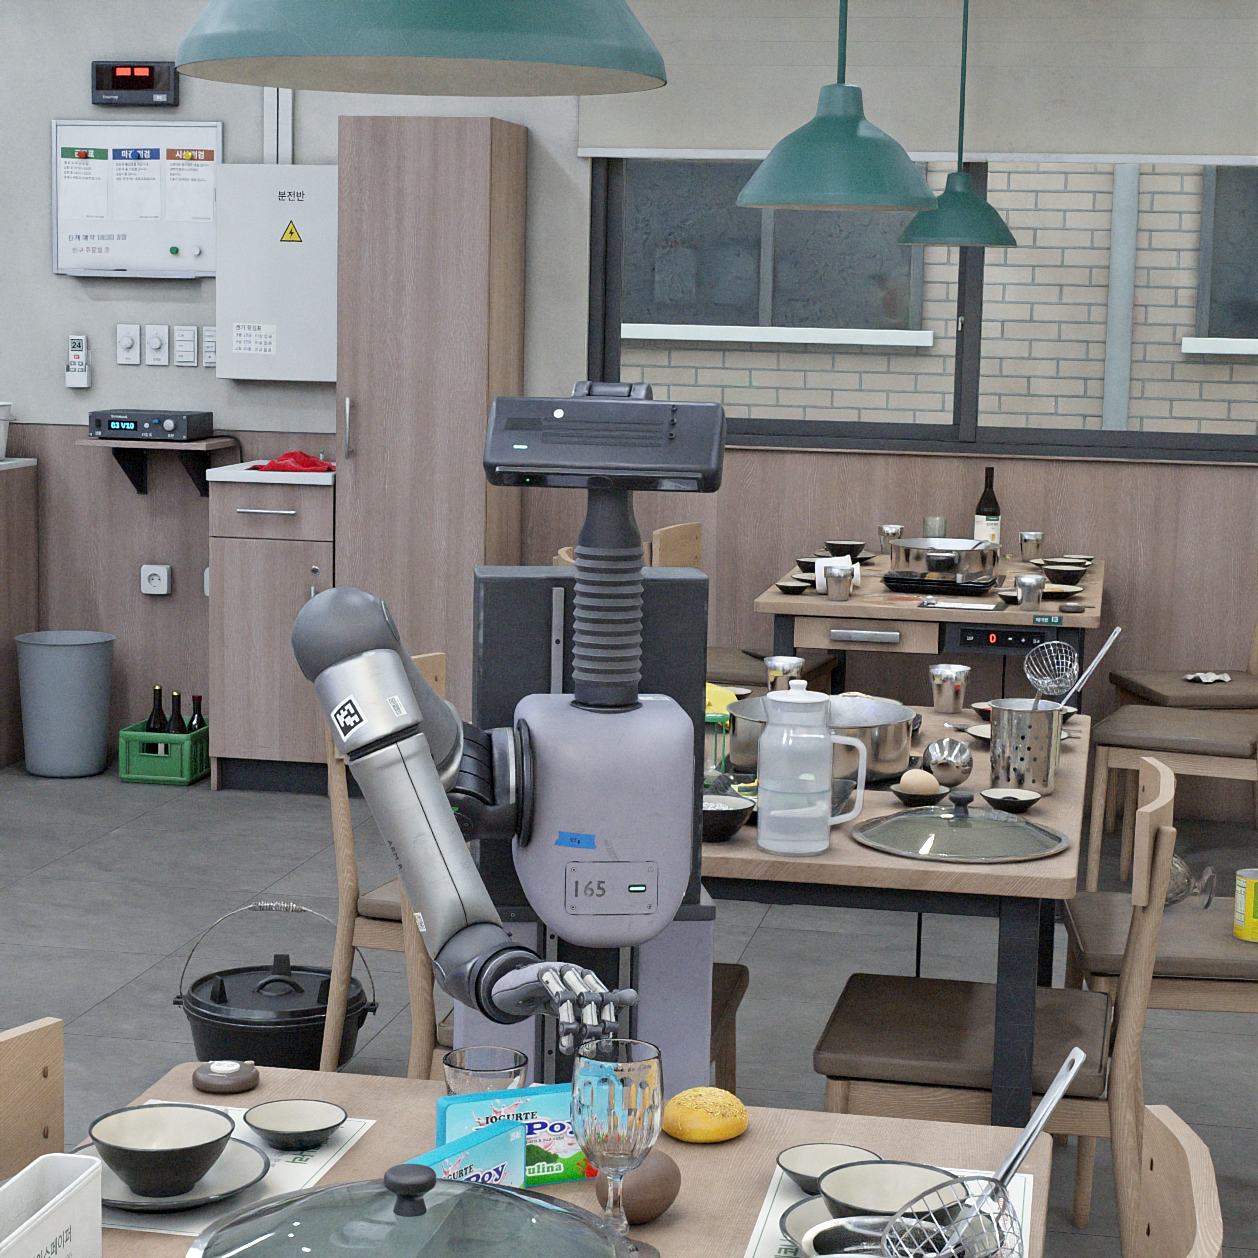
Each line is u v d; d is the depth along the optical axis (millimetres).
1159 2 6980
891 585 6246
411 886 2136
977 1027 3545
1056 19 7036
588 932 2409
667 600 2568
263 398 7619
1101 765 6058
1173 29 6981
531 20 1451
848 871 3274
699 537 7267
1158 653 7217
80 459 7753
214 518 7230
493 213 7015
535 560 7525
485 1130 1975
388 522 7135
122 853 6528
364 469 7129
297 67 1684
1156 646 7216
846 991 3741
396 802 2128
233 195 7427
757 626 7424
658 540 6893
